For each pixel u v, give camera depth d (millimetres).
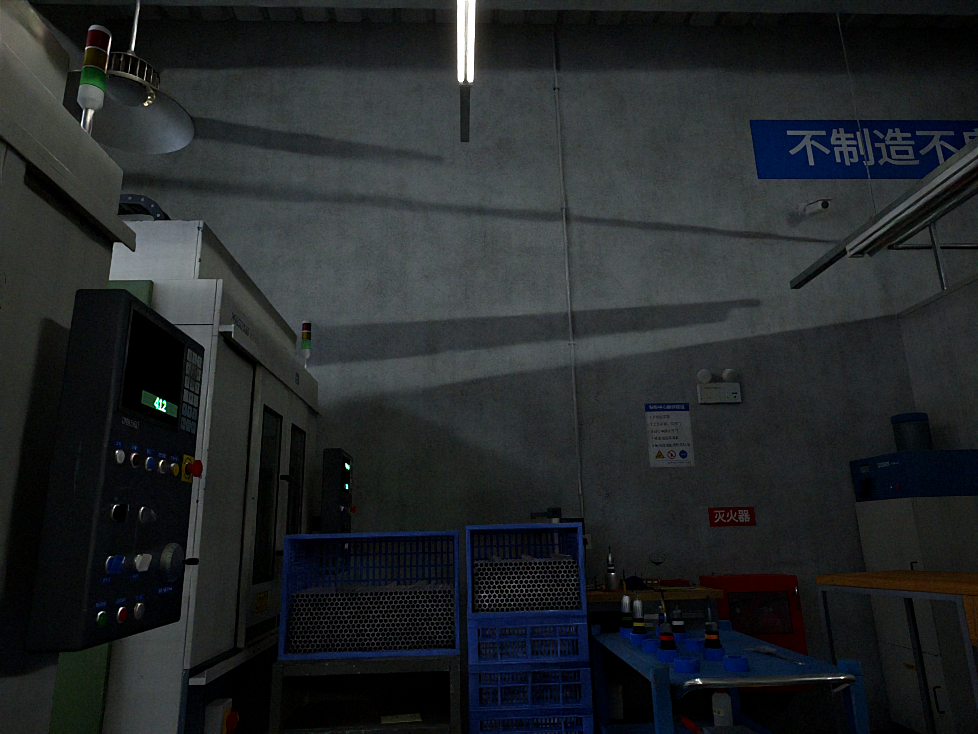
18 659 1213
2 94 1190
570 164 4741
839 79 5029
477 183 4670
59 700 1914
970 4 4215
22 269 1238
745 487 4188
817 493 4197
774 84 4992
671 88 4945
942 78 5070
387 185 4637
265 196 4576
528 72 4929
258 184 4598
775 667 1640
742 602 3884
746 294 4534
